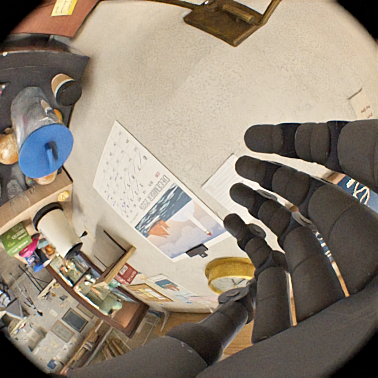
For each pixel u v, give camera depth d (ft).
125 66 0.739
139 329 2.711
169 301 2.382
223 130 0.779
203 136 0.832
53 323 2.862
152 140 0.950
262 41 0.439
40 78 0.386
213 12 0.365
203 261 1.355
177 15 0.456
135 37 0.600
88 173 1.374
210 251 1.251
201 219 1.094
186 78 0.695
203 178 0.955
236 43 0.467
